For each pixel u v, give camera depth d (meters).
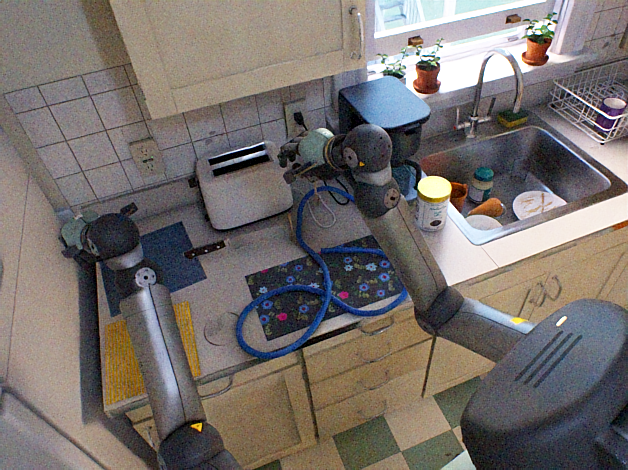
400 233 0.759
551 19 1.645
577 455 0.301
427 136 1.721
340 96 1.365
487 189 1.674
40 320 1.013
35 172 1.296
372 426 1.897
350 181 1.533
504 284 1.450
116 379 1.107
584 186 1.595
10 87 1.129
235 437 1.499
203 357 1.140
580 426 0.297
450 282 1.251
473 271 1.272
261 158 1.386
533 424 0.304
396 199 0.740
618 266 1.694
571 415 0.299
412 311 1.349
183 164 1.449
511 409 0.322
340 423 1.715
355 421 1.755
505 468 0.311
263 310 1.224
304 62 1.024
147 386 0.698
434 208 1.317
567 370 0.332
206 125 1.389
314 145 0.797
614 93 1.815
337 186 1.555
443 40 1.550
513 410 0.321
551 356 0.351
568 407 0.304
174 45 0.908
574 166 1.614
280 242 1.394
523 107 1.805
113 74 1.195
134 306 0.702
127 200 1.442
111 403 1.069
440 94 1.552
